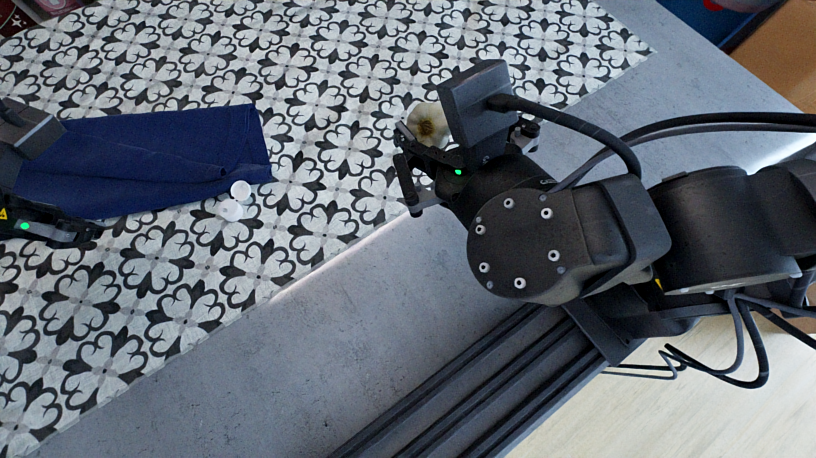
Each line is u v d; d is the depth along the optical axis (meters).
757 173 0.169
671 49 0.623
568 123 0.180
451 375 0.411
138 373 0.426
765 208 0.164
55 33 0.624
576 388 0.425
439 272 0.475
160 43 0.618
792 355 1.170
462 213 0.264
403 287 0.467
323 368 0.431
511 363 0.418
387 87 0.587
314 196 0.513
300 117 0.564
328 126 0.558
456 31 0.634
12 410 0.411
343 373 0.429
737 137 0.557
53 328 0.444
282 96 0.578
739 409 1.110
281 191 0.516
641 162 0.539
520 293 0.167
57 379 0.423
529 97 0.582
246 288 0.464
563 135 0.556
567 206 0.161
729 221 0.164
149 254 0.480
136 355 0.434
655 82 0.596
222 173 0.502
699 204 0.171
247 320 0.451
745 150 0.549
